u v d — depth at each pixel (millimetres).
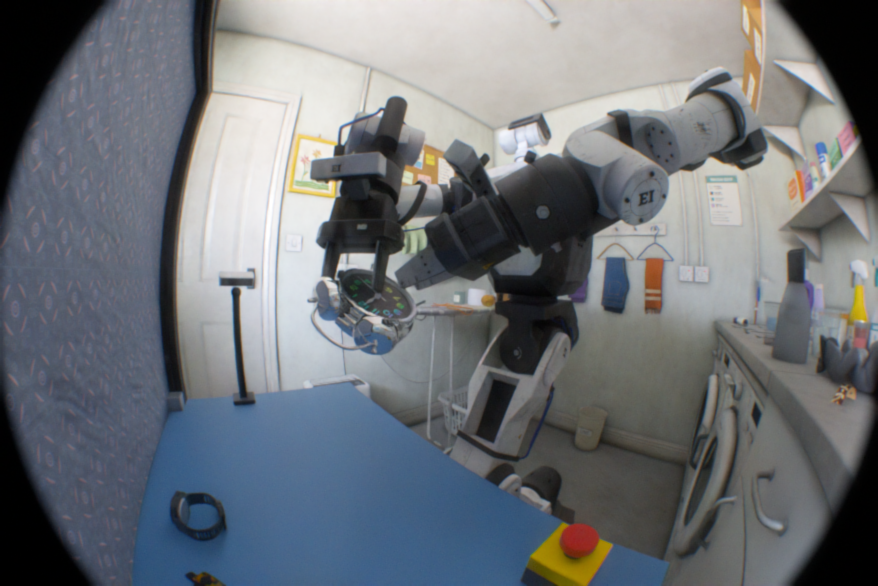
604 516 924
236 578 147
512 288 619
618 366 1571
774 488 127
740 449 340
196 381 1017
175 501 180
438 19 1032
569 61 1235
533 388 530
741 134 154
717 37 525
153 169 307
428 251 293
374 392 1719
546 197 230
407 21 1044
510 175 255
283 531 243
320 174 291
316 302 290
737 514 199
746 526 149
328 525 274
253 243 1190
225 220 1081
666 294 1338
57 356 81
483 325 2360
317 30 1024
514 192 240
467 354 2258
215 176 1011
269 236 1227
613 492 1079
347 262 1545
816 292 377
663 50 848
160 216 402
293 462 397
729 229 1001
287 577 176
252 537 215
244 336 1191
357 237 337
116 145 154
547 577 177
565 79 1424
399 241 345
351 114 1436
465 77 1567
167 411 411
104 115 103
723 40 515
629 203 205
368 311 307
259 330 1243
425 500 350
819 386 131
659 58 925
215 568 146
